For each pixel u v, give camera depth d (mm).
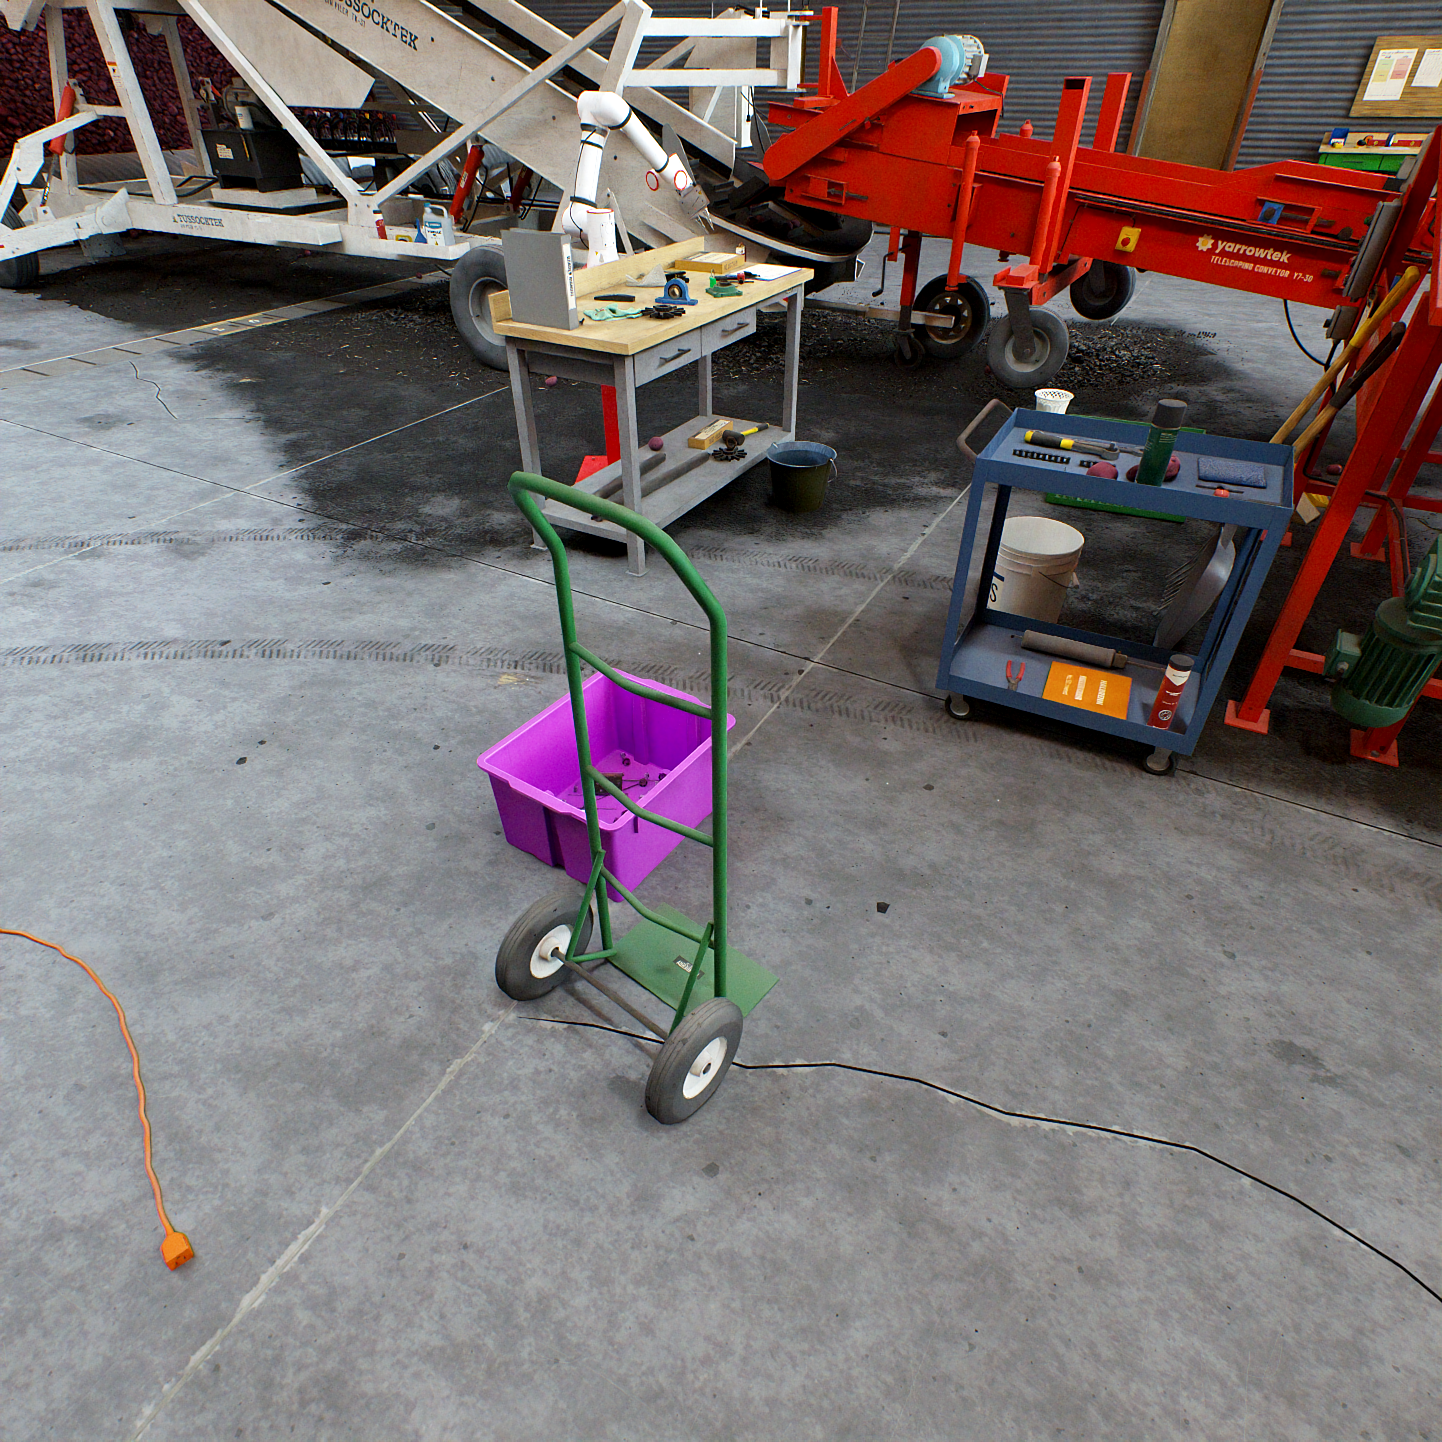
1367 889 2231
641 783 2511
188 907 2179
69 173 7530
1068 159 4413
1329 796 2510
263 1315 1482
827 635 3204
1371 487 4089
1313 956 2065
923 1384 1402
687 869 2279
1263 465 2389
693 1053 1610
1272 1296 1505
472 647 3136
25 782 2552
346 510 4076
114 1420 1371
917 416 5154
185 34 12376
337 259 8949
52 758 2638
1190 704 2651
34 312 7068
